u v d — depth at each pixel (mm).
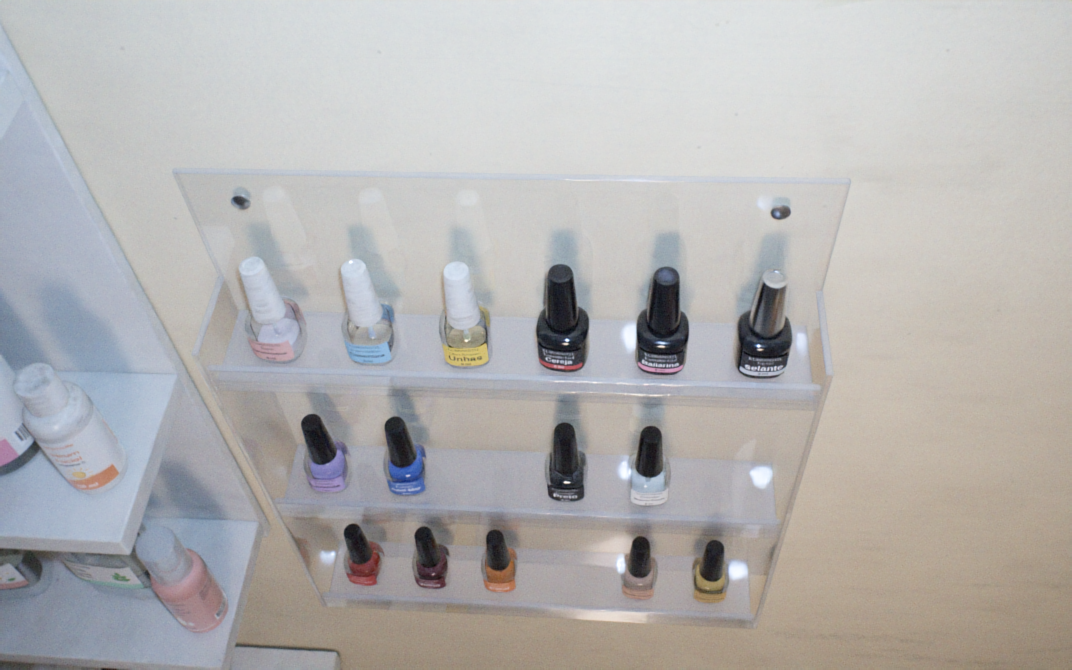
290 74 474
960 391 627
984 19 424
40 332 629
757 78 456
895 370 616
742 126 478
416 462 684
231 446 746
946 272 545
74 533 588
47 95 495
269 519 834
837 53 443
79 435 559
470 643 1015
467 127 491
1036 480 701
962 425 656
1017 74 444
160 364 647
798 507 754
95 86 488
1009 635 905
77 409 554
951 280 550
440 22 445
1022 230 517
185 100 491
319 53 463
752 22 434
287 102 487
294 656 1047
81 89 490
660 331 537
